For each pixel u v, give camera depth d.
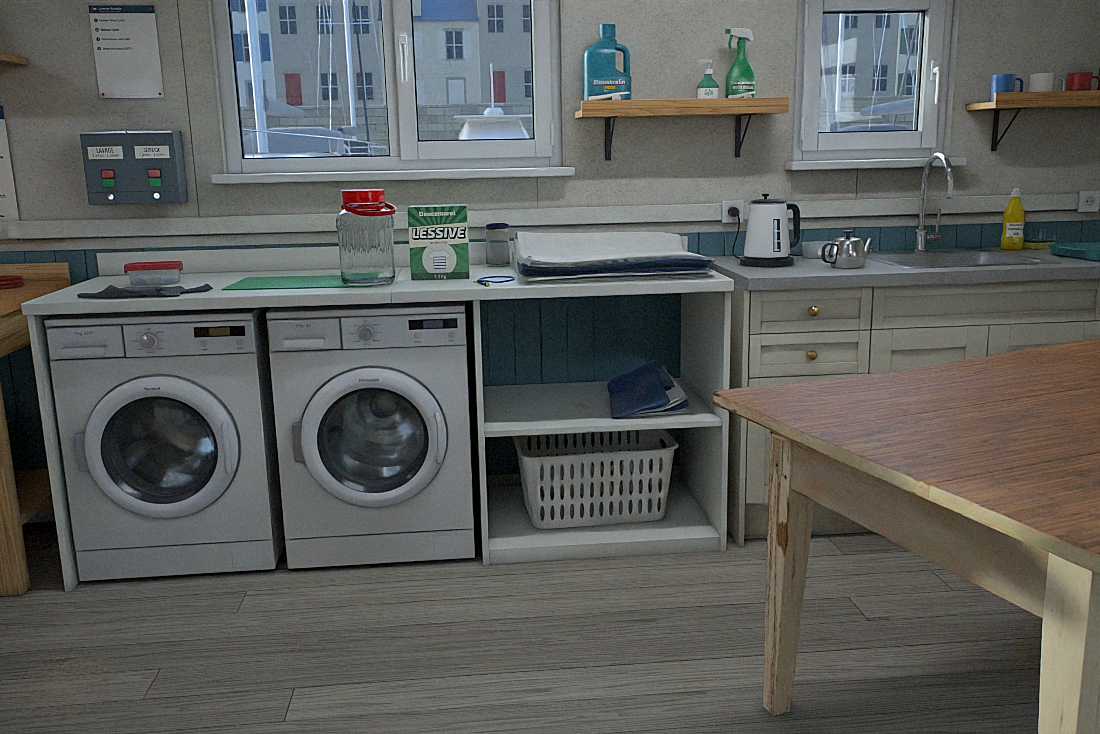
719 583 2.970
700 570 3.063
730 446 3.282
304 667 2.537
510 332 3.611
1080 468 1.665
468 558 3.188
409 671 2.505
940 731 2.210
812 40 3.511
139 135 3.244
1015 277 3.084
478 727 2.257
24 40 3.246
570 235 3.354
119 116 3.324
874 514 1.881
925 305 3.126
